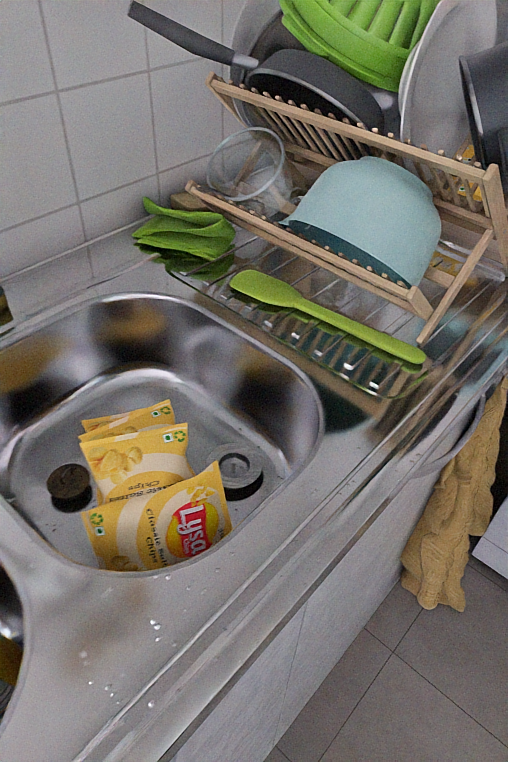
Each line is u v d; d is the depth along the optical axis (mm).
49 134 723
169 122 860
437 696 1221
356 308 772
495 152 576
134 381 845
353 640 1302
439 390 652
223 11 835
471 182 923
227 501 703
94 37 705
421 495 883
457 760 1135
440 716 1193
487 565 1457
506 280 839
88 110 748
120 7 711
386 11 622
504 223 668
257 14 733
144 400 825
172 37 641
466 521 938
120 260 822
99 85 742
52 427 777
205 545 620
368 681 1238
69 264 808
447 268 860
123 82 767
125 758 371
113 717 391
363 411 622
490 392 903
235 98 764
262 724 798
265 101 698
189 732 398
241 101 747
